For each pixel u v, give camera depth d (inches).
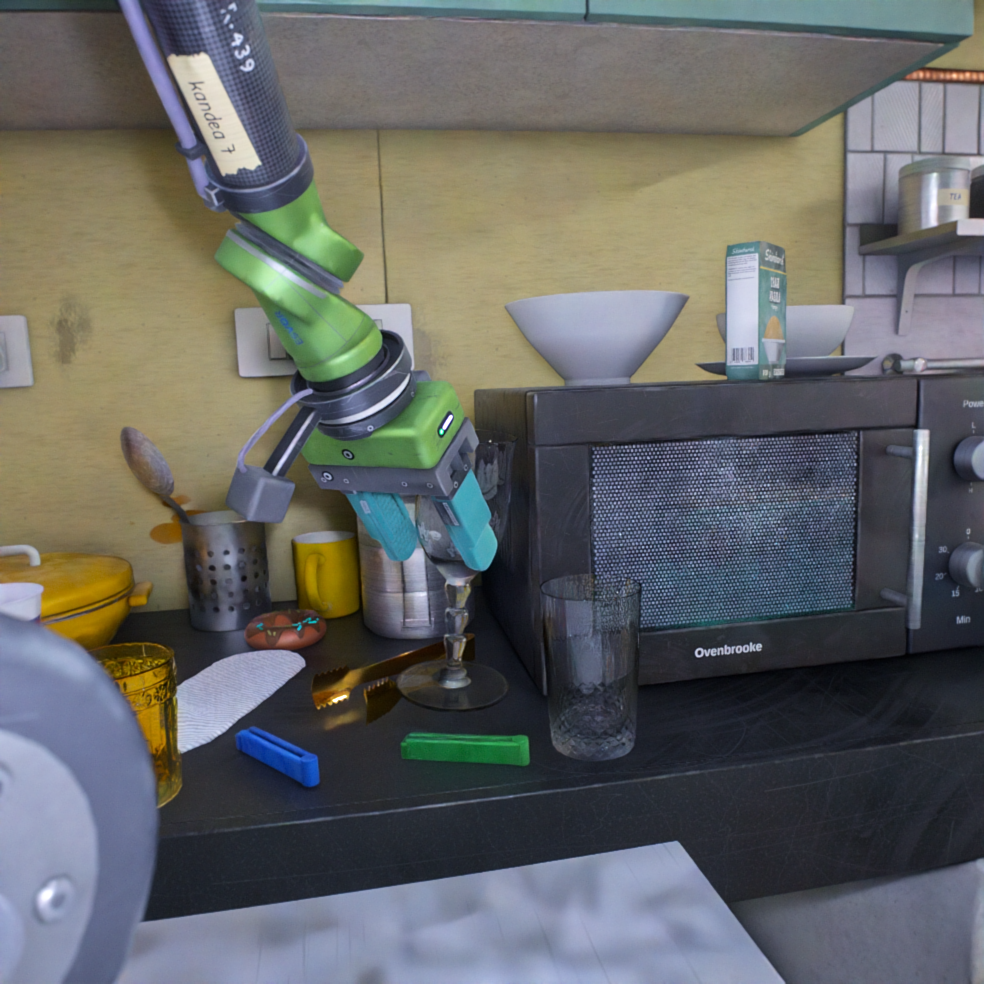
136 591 33.10
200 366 37.97
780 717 24.30
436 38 27.96
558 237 39.99
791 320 31.54
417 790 20.83
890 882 29.60
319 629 33.18
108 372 37.30
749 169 41.16
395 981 14.37
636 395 24.46
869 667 28.03
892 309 43.33
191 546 35.07
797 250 42.24
